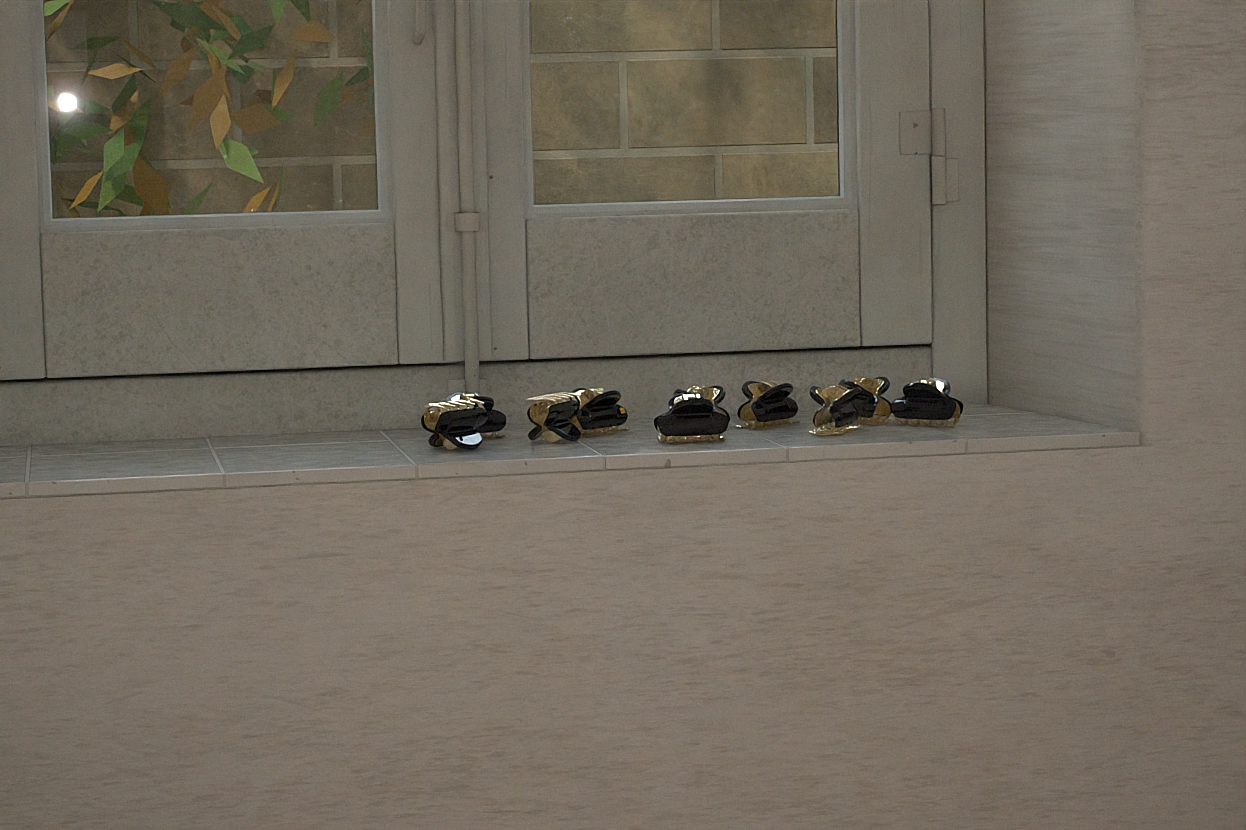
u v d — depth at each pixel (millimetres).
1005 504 2239
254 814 2153
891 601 2230
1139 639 2271
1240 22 2238
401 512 2152
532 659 2181
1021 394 2437
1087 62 2304
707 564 2200
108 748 2128
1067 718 2266
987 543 2240
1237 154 2247
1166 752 2284
